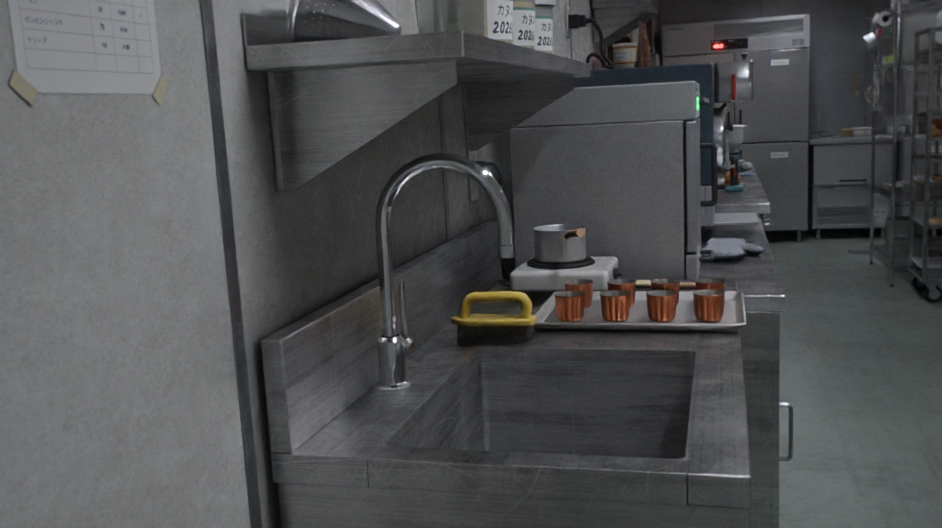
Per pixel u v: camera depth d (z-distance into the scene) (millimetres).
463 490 1133
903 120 6000
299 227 1301
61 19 835
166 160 992
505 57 1293
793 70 7809
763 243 3002
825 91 8516
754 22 7848
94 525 875
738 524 1060
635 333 1714
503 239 1360
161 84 982
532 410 1673
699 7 8660
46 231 816
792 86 7833
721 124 3236
